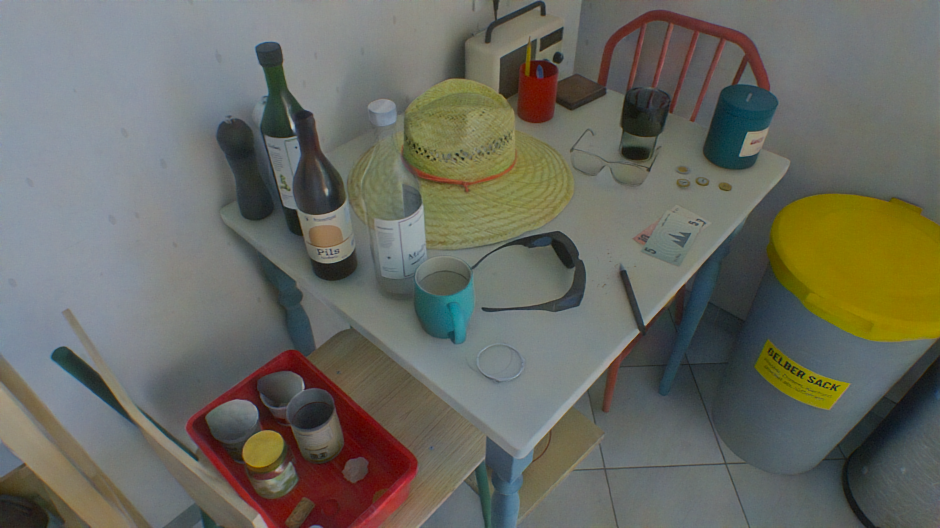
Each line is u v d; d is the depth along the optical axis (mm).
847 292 1069
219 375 1233
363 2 1063
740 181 1083
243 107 985
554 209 1017
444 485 990
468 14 1276
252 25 929
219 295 1134
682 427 1572
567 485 1460
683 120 1232
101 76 805
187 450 992
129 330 1024
